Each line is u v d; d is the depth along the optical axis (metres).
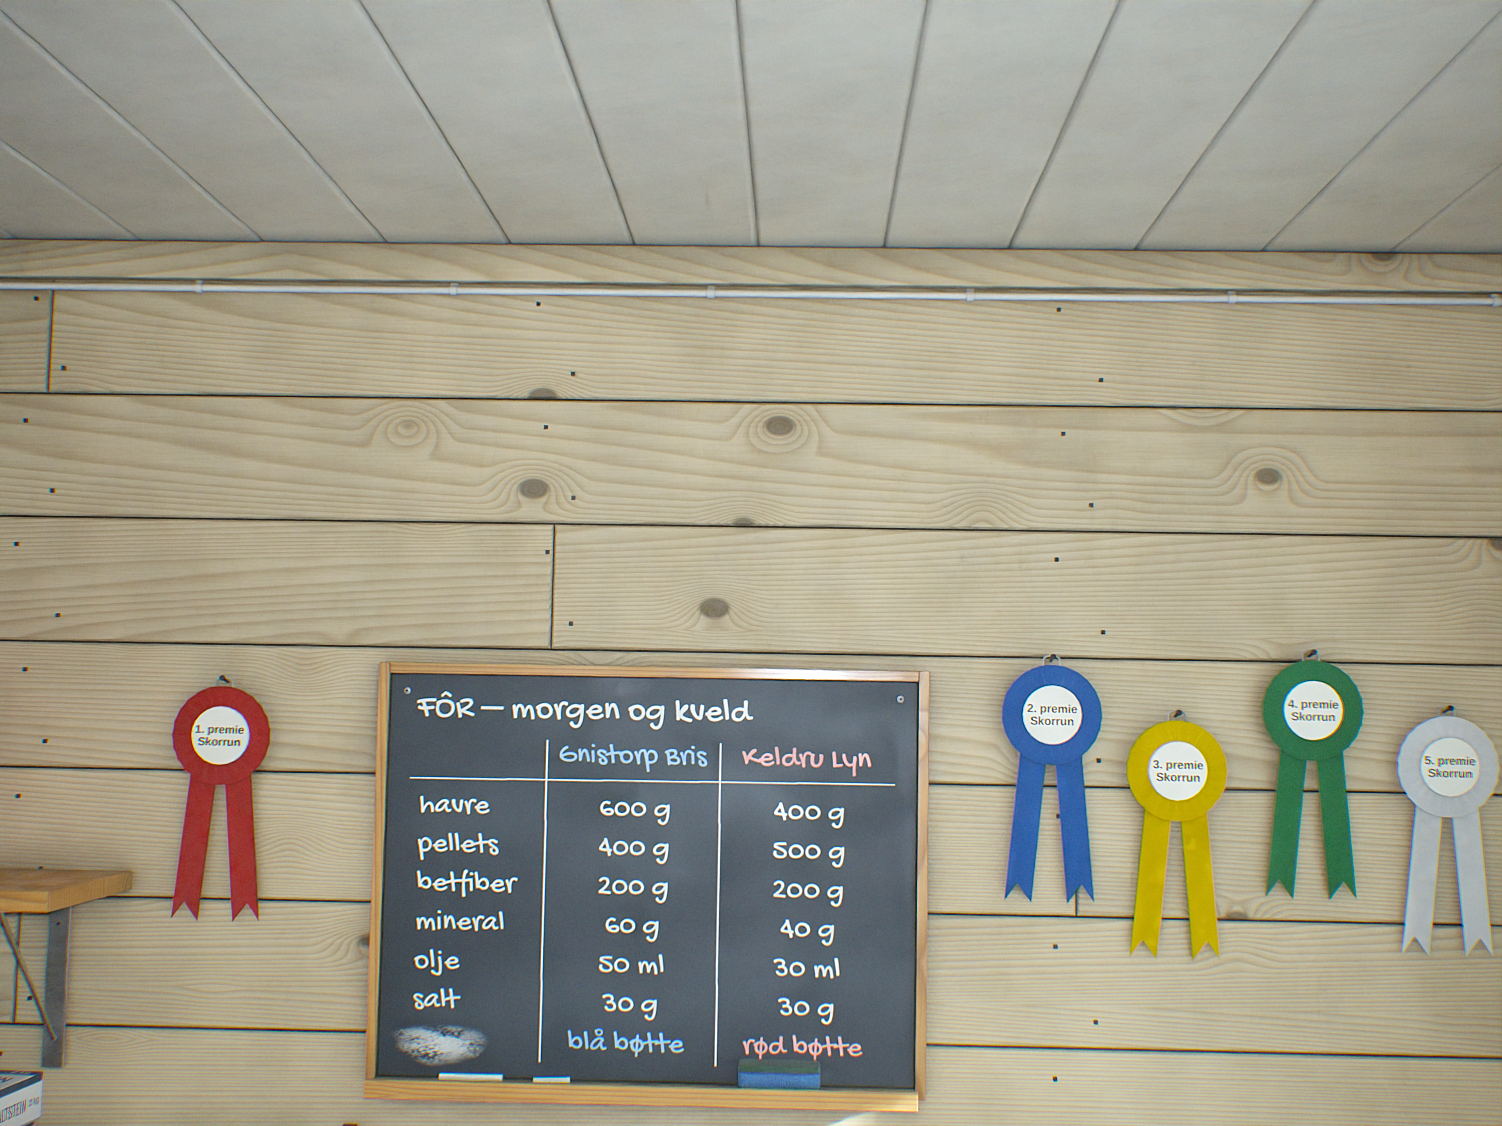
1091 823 1.907
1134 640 1.923
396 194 1.786
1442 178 1.672
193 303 1.986
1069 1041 1.887
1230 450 1.938
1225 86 1.438
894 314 1.962
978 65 1.401
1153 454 1.940
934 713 1.922
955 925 1.901
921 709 1.905
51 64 1.435
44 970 1.924
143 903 1.928
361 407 1.970
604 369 1.966
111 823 1.937
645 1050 1.887
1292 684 1.896
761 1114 1.889
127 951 1.924
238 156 1.670
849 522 1.943
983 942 1.899
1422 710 1.907
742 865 1.901
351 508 1.960
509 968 1.898
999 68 1.407
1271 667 1.916
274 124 1.575
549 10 1.314
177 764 1.940
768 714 1.915
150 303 1.987
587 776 1.914
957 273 1.949
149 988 1.920
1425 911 1.880
